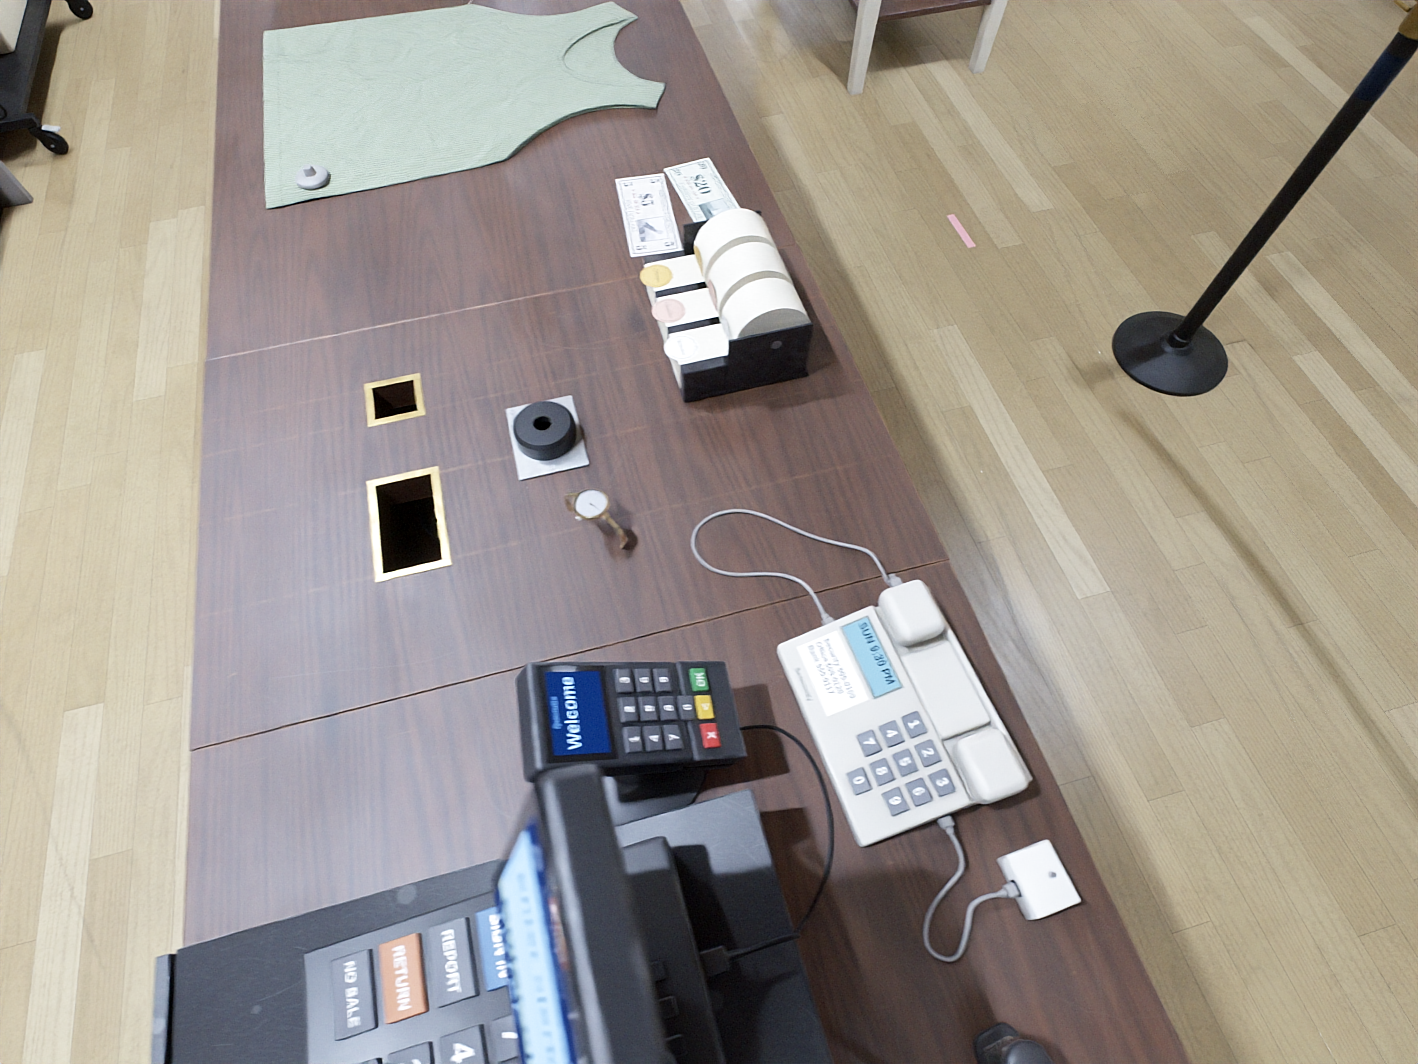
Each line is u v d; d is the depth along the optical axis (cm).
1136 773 158.1
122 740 163.2
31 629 175.4
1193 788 156.6
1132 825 153.4
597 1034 22.7
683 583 77.1
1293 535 184.0
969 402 203.7
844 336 215.0
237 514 81.4
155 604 178.1
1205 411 201.6
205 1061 49.1
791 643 72.0
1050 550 182.7
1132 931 144.5
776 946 51.8
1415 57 274.9
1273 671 168.1
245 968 51.5
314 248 100.4
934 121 260.1
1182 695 165.8
